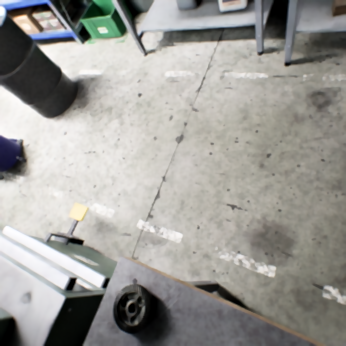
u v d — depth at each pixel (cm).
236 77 165.5
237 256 118.3
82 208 142.8
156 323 39.3
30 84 184.9
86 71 230.6
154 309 40.3
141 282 42.9
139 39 196.2
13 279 60.0
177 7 192.9
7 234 92.4
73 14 253.9
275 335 33.5
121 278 44.5
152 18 198.4
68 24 234.4
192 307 38.5
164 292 40.9
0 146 187.7
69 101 213.9
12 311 56.2
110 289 44.3
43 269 62.4
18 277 59.7
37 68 182.9
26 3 227.1
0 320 52.4
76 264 76.8
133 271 44.3
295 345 32.4
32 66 179.5
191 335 36.9
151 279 42.6
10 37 163.0
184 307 38.9
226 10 168.8
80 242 139.2
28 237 88.3
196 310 38.1
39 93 193.1
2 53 162.5
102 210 156.9
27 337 52.3
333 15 136.2
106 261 117.8
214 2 179.4
